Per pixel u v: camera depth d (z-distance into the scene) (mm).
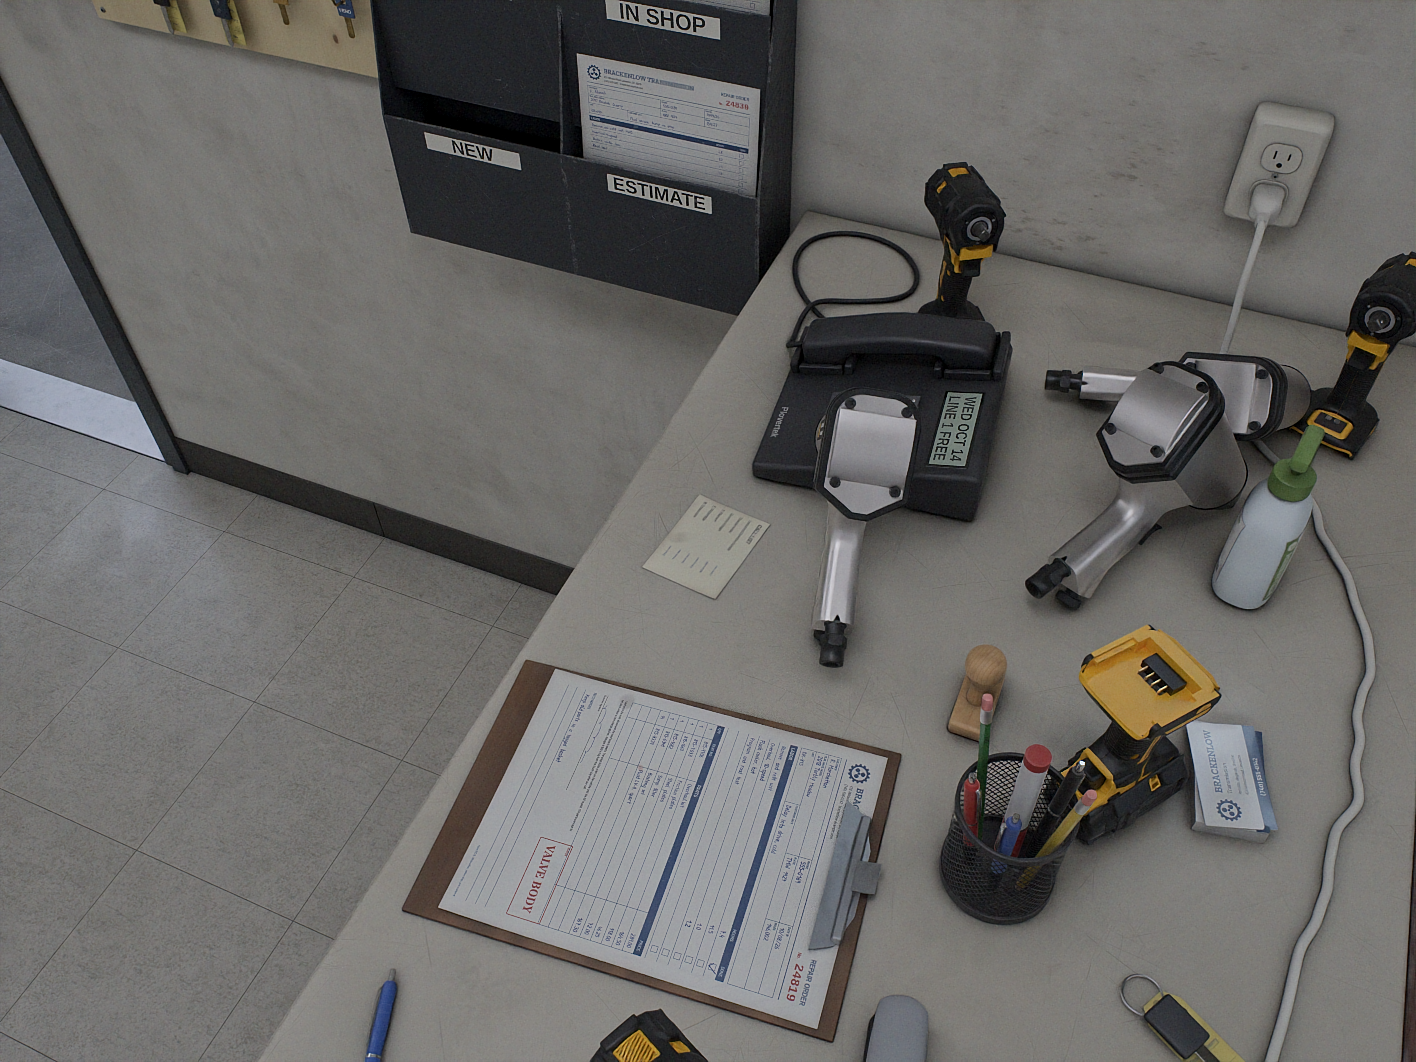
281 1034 826
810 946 851
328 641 2238
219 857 1958
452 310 1845
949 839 906
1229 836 906
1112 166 1265
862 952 854
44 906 1909
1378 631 1026
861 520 955
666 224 1422
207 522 2440
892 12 1244
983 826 913
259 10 1558
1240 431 1055
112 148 1900
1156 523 1111
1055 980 838
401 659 2208
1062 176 1295
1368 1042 807
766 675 1011
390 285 1862
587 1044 817
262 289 2000
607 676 1013
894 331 1171
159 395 2373
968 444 1100
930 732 971
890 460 939
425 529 2319
